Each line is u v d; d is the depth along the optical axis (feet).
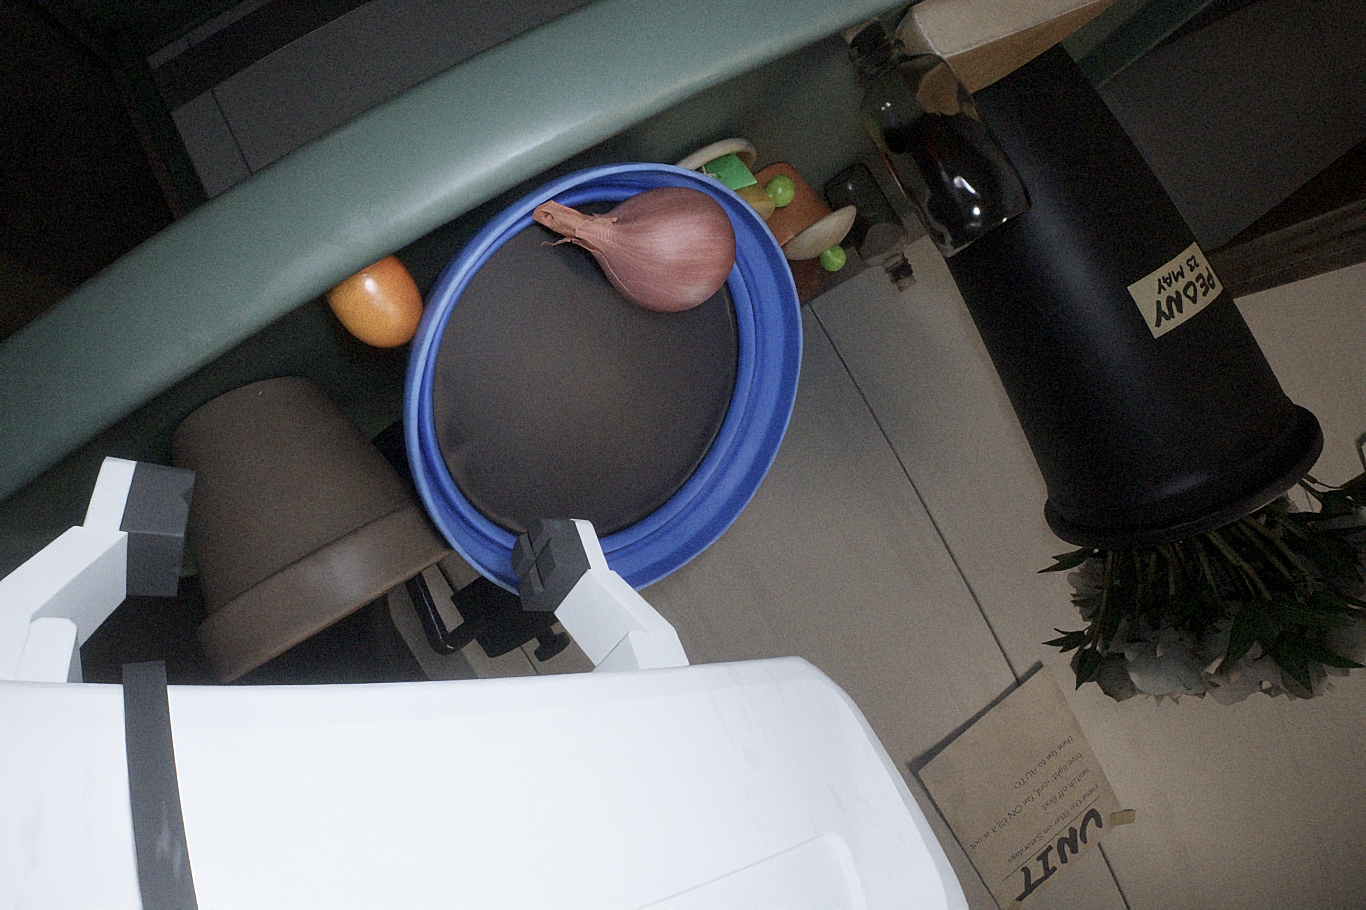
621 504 0.951
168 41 1.797
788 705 0.415
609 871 0.263
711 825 0.311
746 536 2.199
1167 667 1.209
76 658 0.227
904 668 2.254
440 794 0.246
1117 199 1.099
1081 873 2.325
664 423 0.936
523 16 2.170
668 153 0.824
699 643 2.165
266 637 0.627
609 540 0.941
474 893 0.225
